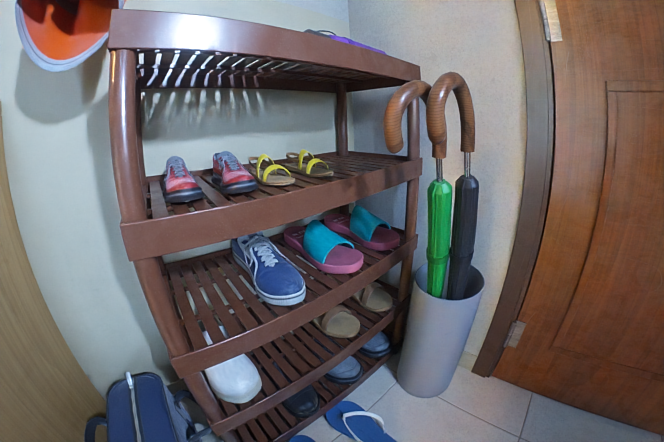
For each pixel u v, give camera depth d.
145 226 0.214
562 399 0.274
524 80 0.430
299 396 0.426
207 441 0.311
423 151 0.657
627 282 0.237
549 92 0.388
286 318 0.340
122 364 0.344
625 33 0.239
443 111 0.277
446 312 0.419
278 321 0.330
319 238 0.528
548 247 0.394
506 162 0.480
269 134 0.644
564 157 0.374
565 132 0.370
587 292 0.305
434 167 0.633
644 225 0.227
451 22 0.548
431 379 0.437
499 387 0.408
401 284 0.621
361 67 0.429
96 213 0.361
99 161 0.369
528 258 0.423
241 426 0.347
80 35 0.233
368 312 0.587
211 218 0.267
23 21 0.141
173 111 0.477
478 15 0.489
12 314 0.150
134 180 0.211
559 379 0.300
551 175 0.418
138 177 0.218
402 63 0.520
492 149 0.507
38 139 0.277
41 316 0.220
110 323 0.348
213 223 0.268
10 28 0.211
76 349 0.277
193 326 0.297
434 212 0.383
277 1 0.630
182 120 0.492
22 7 0.133
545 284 0.388
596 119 0.313
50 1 0.199
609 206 0.291
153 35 0.211
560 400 0.277
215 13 0.519
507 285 0.457
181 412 0.300
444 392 0.452
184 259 0.485
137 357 0.374
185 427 0.270
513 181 0.468
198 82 0.500
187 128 0.501
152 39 0.211
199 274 0.451
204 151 0.530
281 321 0.334
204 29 0.249
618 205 0.276
